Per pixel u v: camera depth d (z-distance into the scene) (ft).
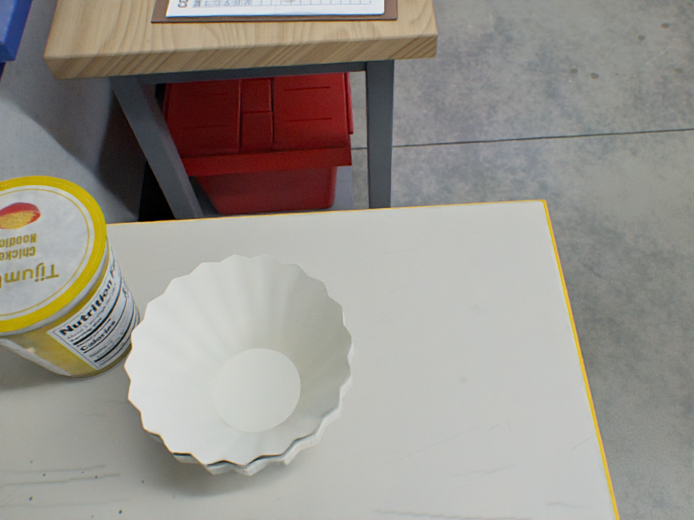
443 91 5.671
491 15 6.117
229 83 4.061
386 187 3.878
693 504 3.951
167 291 1.164
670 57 5.769
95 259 1.087
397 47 2.797
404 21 2.793
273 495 1.224
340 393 1.085
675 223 4.928
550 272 1.433
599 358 4.427
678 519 3.913
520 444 1.253
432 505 1.205
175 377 1.186
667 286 4.673
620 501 3.975
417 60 5.866
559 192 5.106
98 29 2.840
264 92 4.017
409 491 1.218
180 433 1.081
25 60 3.212
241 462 1.019
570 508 1.193
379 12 2.797
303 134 3.837
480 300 1.406
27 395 1.339
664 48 5.825
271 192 4.346
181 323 1.201
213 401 1.253
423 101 5.623
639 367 4.385
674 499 3.969
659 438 4.151
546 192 5.111
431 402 1.300
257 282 1.217
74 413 1.316
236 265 1.204
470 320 1.384
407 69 5.816
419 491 1.218
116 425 1.301
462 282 1.429
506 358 1.339
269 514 1.208
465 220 1.508
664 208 4.997
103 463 1.265
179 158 3.742
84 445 1.284
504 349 1.349
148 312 1.147
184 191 3.831
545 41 5.924
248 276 1.212
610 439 4.159
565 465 1.231
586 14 6.076
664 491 3.994
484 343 1.357
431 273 1.443
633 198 5.053
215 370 1.275
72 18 2.881
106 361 1.305
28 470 1.264
